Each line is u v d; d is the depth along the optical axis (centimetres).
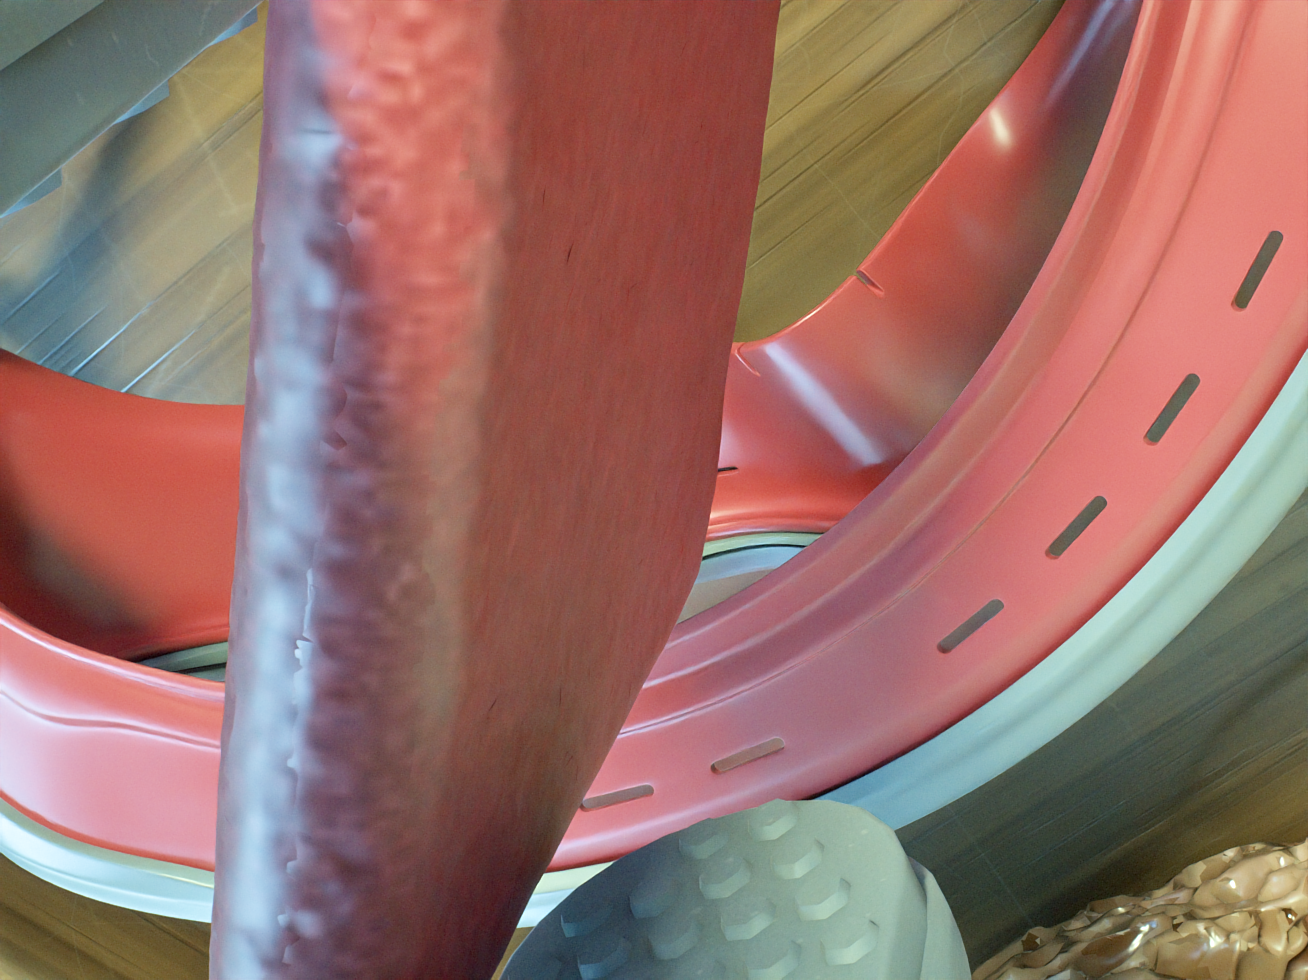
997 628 18.9
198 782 20.5
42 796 21.0
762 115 15.3
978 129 24.1
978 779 19.9
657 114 11.8
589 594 12.6
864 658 19.1
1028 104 24.0
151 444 24.1
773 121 24.3
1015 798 30.6
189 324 25.2
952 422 17.9
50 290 24.8
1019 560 18.7
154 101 7.7
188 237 24.6
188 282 24.9
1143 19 16.9
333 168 8.9
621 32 10.5
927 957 11.8
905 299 23.5
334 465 9.3
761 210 24.9
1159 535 18.7
